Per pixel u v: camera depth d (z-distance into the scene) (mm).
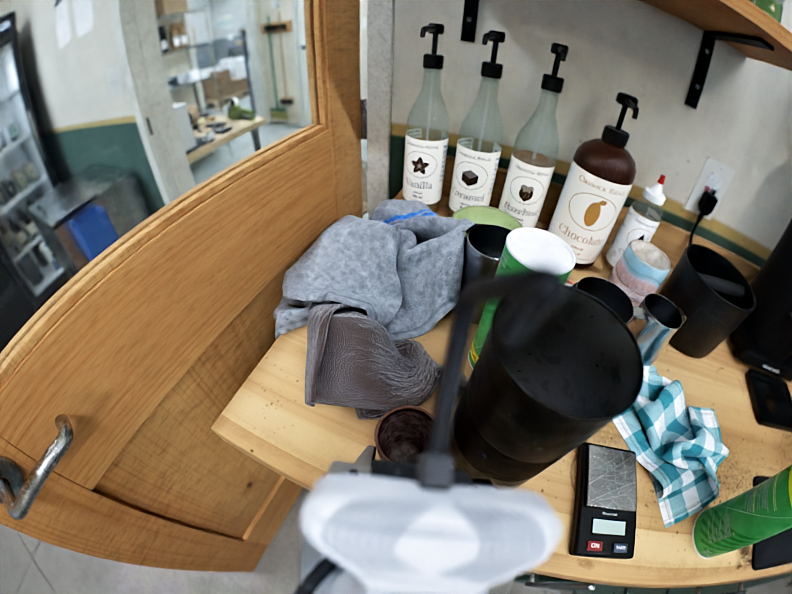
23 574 449
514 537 86
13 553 491
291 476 295
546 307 64
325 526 87
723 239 477
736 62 268
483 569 88
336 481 101
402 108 606
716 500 244
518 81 488
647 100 407
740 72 274
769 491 144
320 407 351
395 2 460
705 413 332
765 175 351
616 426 333
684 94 365
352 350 341
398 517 90
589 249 499
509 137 565
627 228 482
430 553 87
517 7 399
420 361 362
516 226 516
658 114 412
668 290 419
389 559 89
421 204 528
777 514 119
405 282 438
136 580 691
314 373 326
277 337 422
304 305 444
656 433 309
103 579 641
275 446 315
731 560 180
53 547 635
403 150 671
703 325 359
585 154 423
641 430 326
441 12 449
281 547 896
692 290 363
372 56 537
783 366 332
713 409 334
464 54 490
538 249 278
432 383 328
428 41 495
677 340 405
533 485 293
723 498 243
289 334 420
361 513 88
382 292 440
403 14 472
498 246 437
